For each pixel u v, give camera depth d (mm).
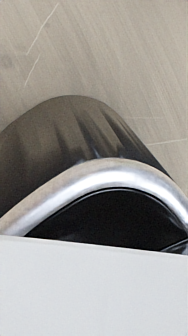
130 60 167
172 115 174
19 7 160
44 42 165
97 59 167
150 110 174
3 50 166
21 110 174
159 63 167
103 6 159
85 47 165
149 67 167
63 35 164
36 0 159
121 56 166
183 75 168
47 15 161
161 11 159
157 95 171
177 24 161
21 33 163
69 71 169
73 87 171
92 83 170
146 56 166
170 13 159
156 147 179
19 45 165
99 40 164
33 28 163
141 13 160
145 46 164
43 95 172
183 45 164
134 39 163
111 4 159
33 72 169
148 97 172
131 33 163
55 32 163
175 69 167
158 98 172
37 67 168
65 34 163
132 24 161
